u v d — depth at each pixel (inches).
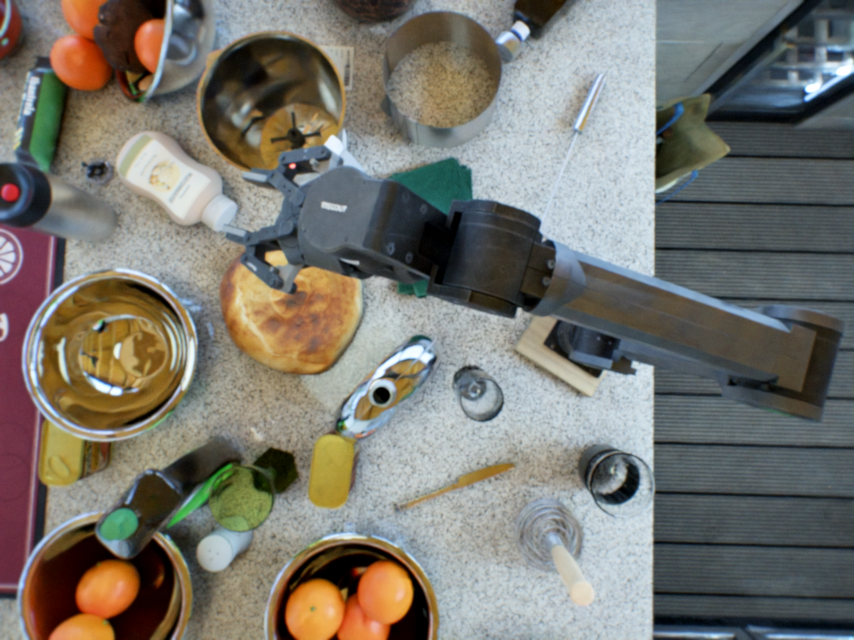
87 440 31.63
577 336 28.85
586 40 35.54
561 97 35.35
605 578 33.73
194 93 35.44
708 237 71.73
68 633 28.88
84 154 35.25
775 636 62.97
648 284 15.74
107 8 31.38
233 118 30.73
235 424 34.30
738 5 46.44
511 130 35.24
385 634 31.19
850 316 71.07
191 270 34.83
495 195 35.02
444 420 34.27
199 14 30.35
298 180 30.77
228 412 34.35
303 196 18.93
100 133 35.32
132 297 33.35
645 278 15.87
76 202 30.54
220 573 33.82
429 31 34.17
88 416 31.52
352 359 34.50
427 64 35.49
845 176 72.05
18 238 34.81
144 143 32.74
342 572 33.72
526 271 14.68
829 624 67.25
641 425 34.22
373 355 34.50
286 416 34.32
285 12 35.71
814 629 65.97
